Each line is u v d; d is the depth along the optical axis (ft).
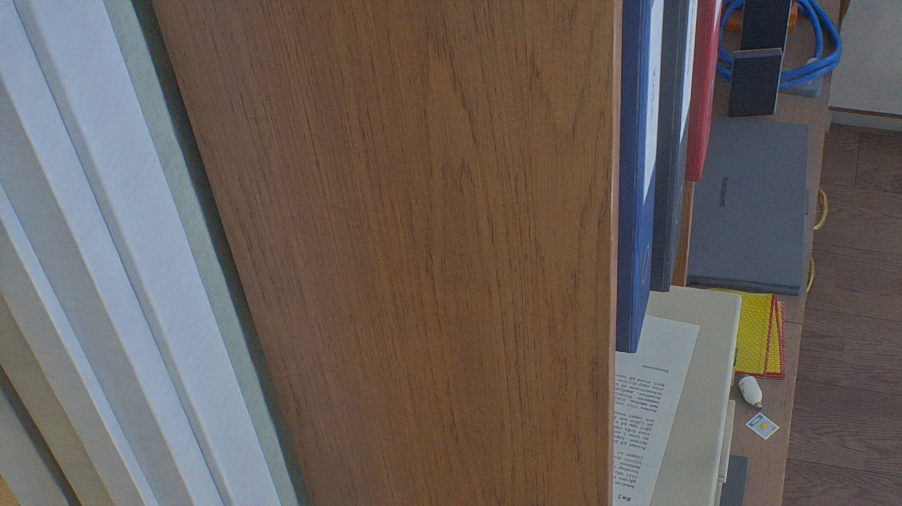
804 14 6.664
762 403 5.028
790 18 6.505
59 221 2.264
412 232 2.672
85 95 2.188
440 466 3.356
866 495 7.584
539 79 2.283
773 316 5.273
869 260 8.845
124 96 2.317
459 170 2.502
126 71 2.311
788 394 5.054
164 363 2.713
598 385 2.938
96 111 2.230
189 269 2.684
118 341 2.520
